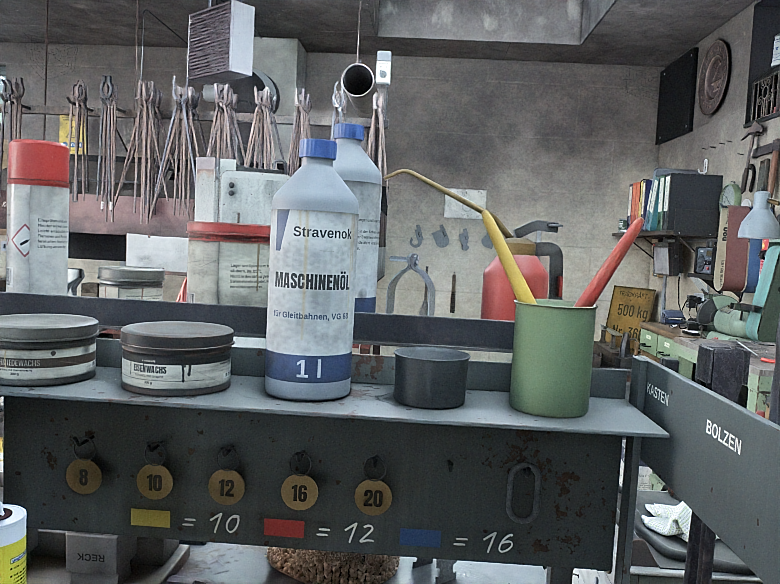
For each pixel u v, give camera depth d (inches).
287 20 166.11
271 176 103.58
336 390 24.40
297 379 23.87
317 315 23.75
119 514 28.48
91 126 198.43
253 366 27.85
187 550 36.40
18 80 135.76
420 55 191.35
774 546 16.15
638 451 26.20
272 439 27.94
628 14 149.00
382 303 197.97
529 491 27.59
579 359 23.54
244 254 29.65
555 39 173.32
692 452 21.31
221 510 28.26
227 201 102.19
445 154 194.18
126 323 29.07
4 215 143.48
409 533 27.93
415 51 187.58
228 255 29.43
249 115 138.73
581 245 194.13
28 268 30.31
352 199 24.31
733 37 146.47
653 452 24.80
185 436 28.11
